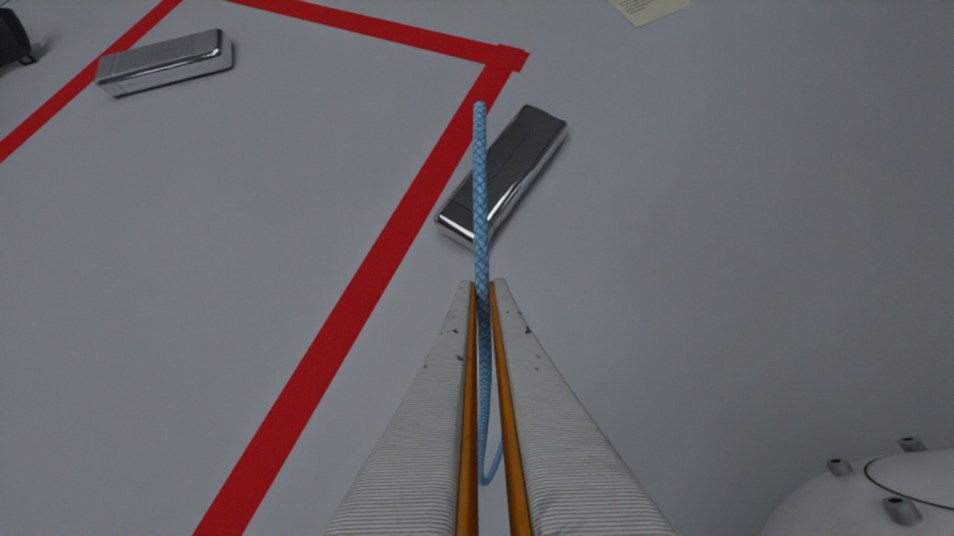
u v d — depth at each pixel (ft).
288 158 1.172
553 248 0.961
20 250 1.124
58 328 1.003
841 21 1.187
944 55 1.094
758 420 0.762
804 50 1.153
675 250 0.928
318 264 1.007
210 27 1.496
